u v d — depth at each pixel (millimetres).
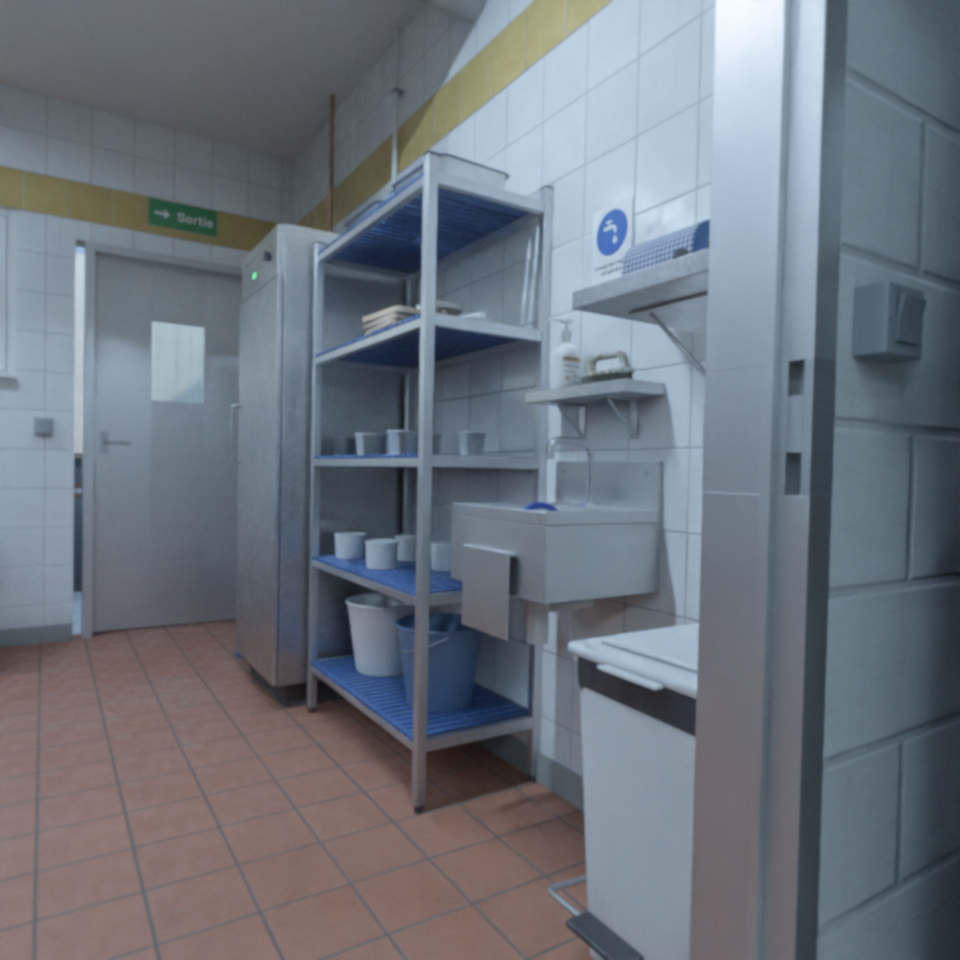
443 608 2608
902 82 855
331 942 1364
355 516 2775
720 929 875
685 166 1634
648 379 1730
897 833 904
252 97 3495
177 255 3866
